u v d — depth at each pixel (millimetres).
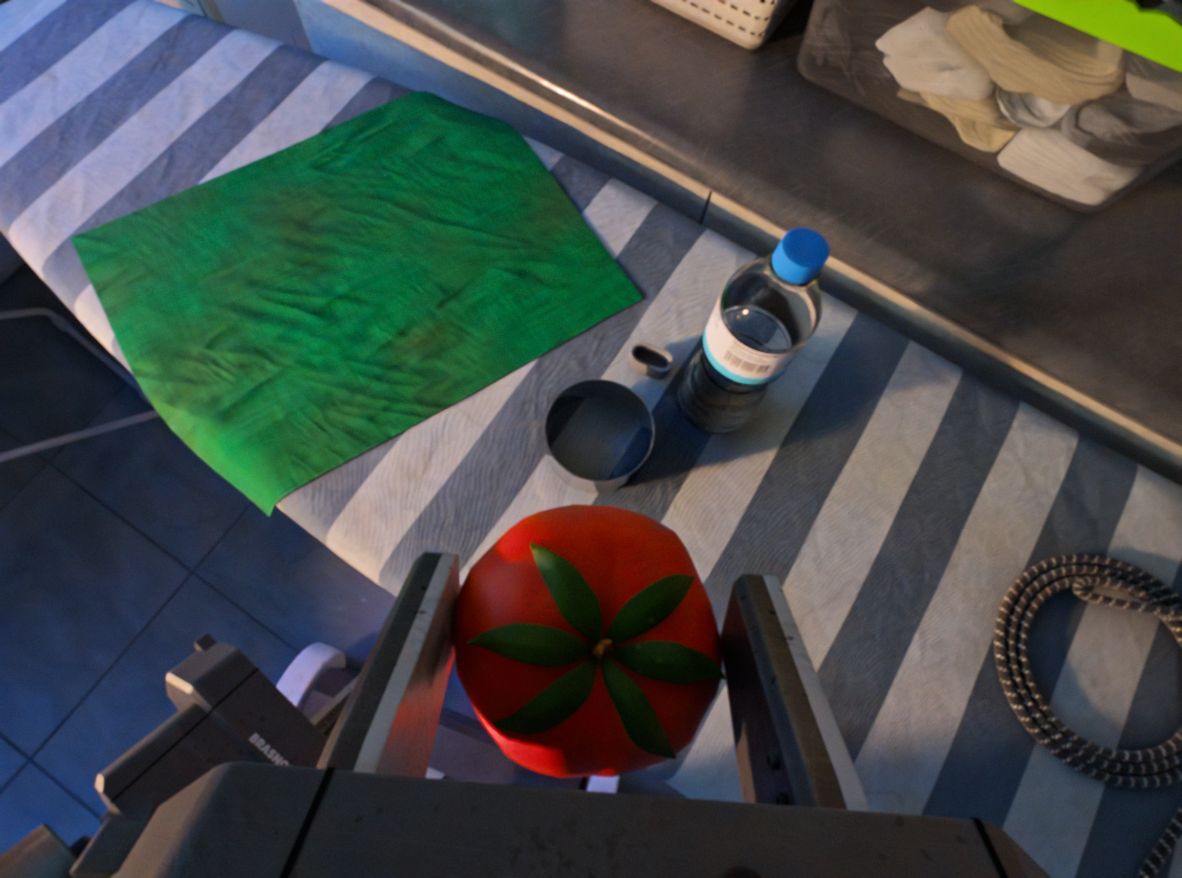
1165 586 488
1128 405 496
